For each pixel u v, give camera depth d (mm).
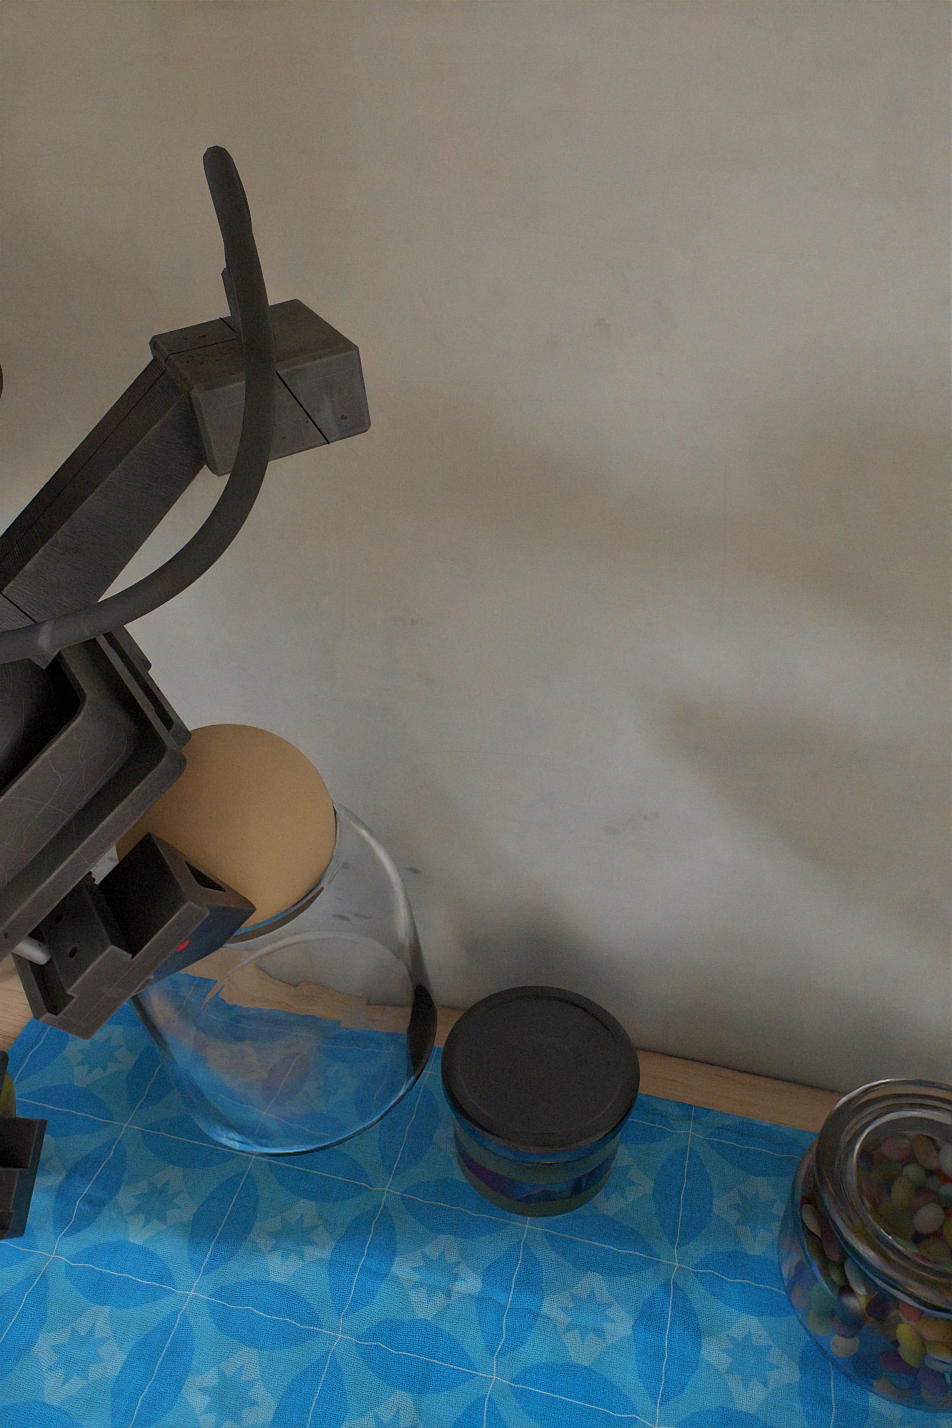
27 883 276
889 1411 439
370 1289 475
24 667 283
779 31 320
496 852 529
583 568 432
